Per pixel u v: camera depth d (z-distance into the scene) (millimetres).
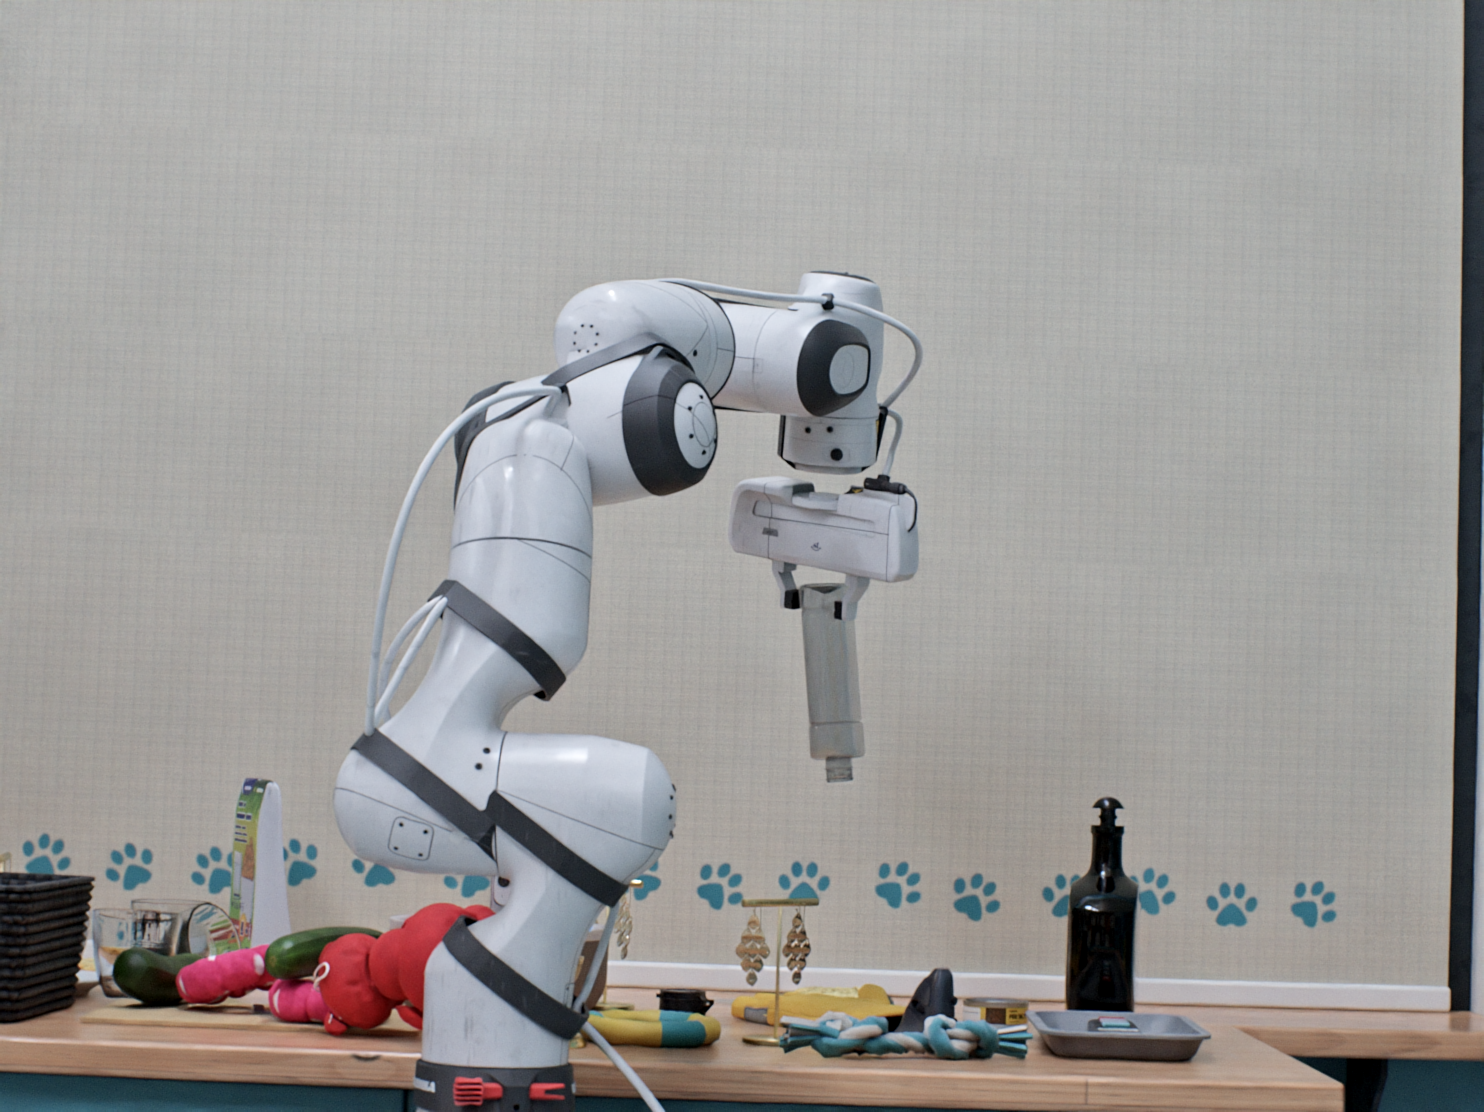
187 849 3456
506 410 2525
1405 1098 3401
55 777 3460
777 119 3530
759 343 2858
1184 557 3496
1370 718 3483
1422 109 3539
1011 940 3459
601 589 3484
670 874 3460
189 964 2930
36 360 3497
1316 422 3508
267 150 3519
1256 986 3447
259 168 3518
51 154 3516
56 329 3500
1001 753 3476
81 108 3523
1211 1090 2612
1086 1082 2611
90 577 3478
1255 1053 2863
